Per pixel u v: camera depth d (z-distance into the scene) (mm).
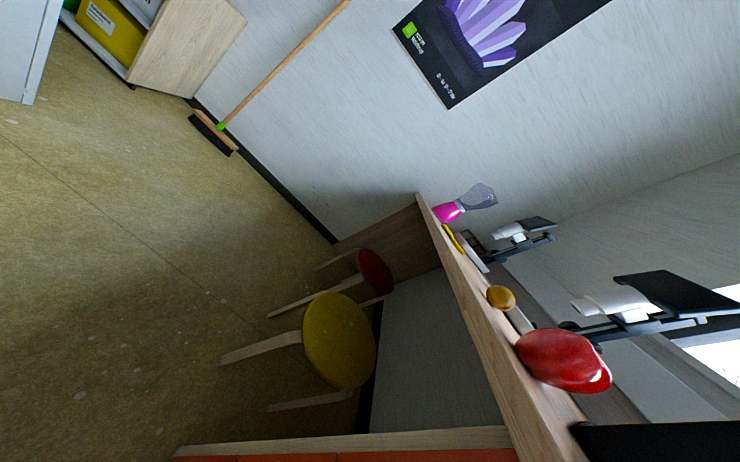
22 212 524
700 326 640
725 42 822
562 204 1187
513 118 1050
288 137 1291
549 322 780
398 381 913
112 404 455
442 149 1169
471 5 894
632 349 561
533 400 185
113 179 726
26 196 546
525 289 902
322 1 979
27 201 541
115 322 530
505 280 1067
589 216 1126
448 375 817
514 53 937
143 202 754
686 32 828
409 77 1050
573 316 708
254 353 565
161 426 486
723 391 458
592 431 218
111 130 827
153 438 468
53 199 581
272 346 538
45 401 401
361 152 1254
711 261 670
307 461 274
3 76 587
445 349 920
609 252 887
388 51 1018
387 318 1329
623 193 1110
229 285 808
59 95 759
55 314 469
